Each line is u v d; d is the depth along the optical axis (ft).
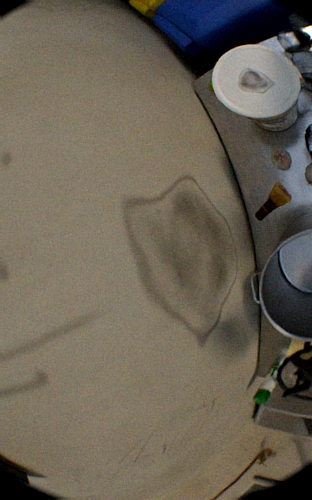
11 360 0.386
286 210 1.160
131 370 0.692
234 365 1.331
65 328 0.554
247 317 1.477
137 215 0.802
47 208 0.562
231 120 1.227
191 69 1.570
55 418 0.401
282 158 0.934
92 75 0.675
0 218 0.445
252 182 1.338
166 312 0.853
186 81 1.351
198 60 1.983
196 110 1.308
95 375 0.584
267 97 0.555
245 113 0.711
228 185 1.406
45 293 0.531
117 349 0.669
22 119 0.468
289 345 1.324
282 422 1.562
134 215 0.793
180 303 0.917
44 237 0.550
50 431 0.350
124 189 0.772
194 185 1.088
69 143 0.617
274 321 0.914
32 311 0.489
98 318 0.642
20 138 0.477
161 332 0.822
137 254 0.784
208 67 2.223
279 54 0.301
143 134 0.872
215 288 1.128
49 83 0.519
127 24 0.935
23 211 0.503
